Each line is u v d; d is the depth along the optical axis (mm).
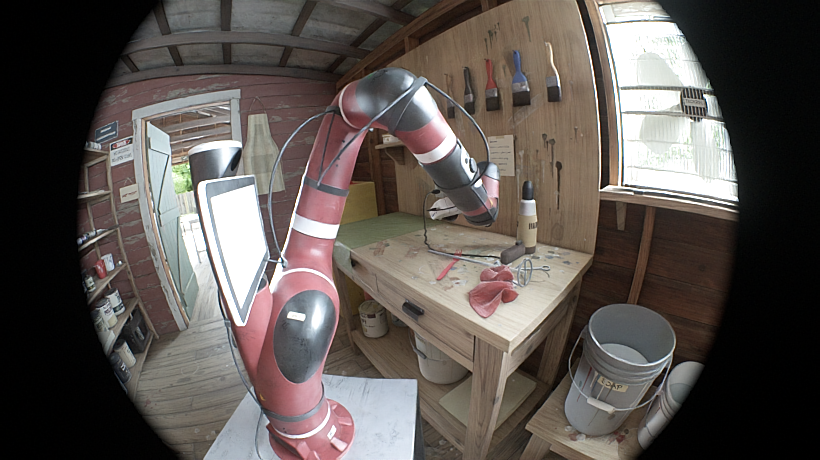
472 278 737
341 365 1499
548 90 745
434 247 1028
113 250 1225
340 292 1504
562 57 681
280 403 311
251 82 1838
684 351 484
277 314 335
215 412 954
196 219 3374
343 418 455
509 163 992
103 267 939
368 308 1484
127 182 1285
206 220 197
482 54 949
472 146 1134
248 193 366
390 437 422
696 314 462
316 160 492
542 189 894
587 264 727
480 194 559
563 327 865
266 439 382
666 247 586
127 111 1150
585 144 713
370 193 2002
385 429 444
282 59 1779
